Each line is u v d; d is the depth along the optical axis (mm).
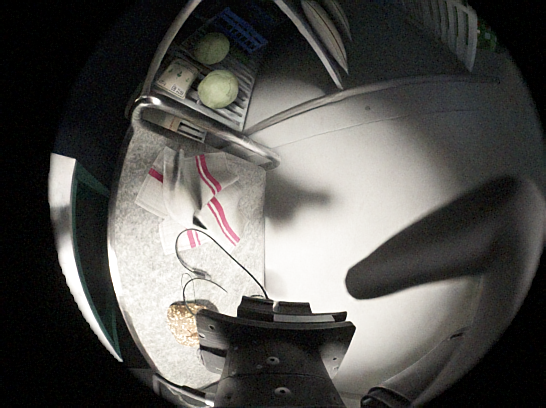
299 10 205
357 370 213
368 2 460
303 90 536
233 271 313
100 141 339
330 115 448
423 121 295
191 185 245
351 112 412
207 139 942
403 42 332
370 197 345
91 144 274
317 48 256
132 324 74
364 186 358
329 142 432
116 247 111
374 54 397
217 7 596
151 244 173
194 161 269
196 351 153
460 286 169
